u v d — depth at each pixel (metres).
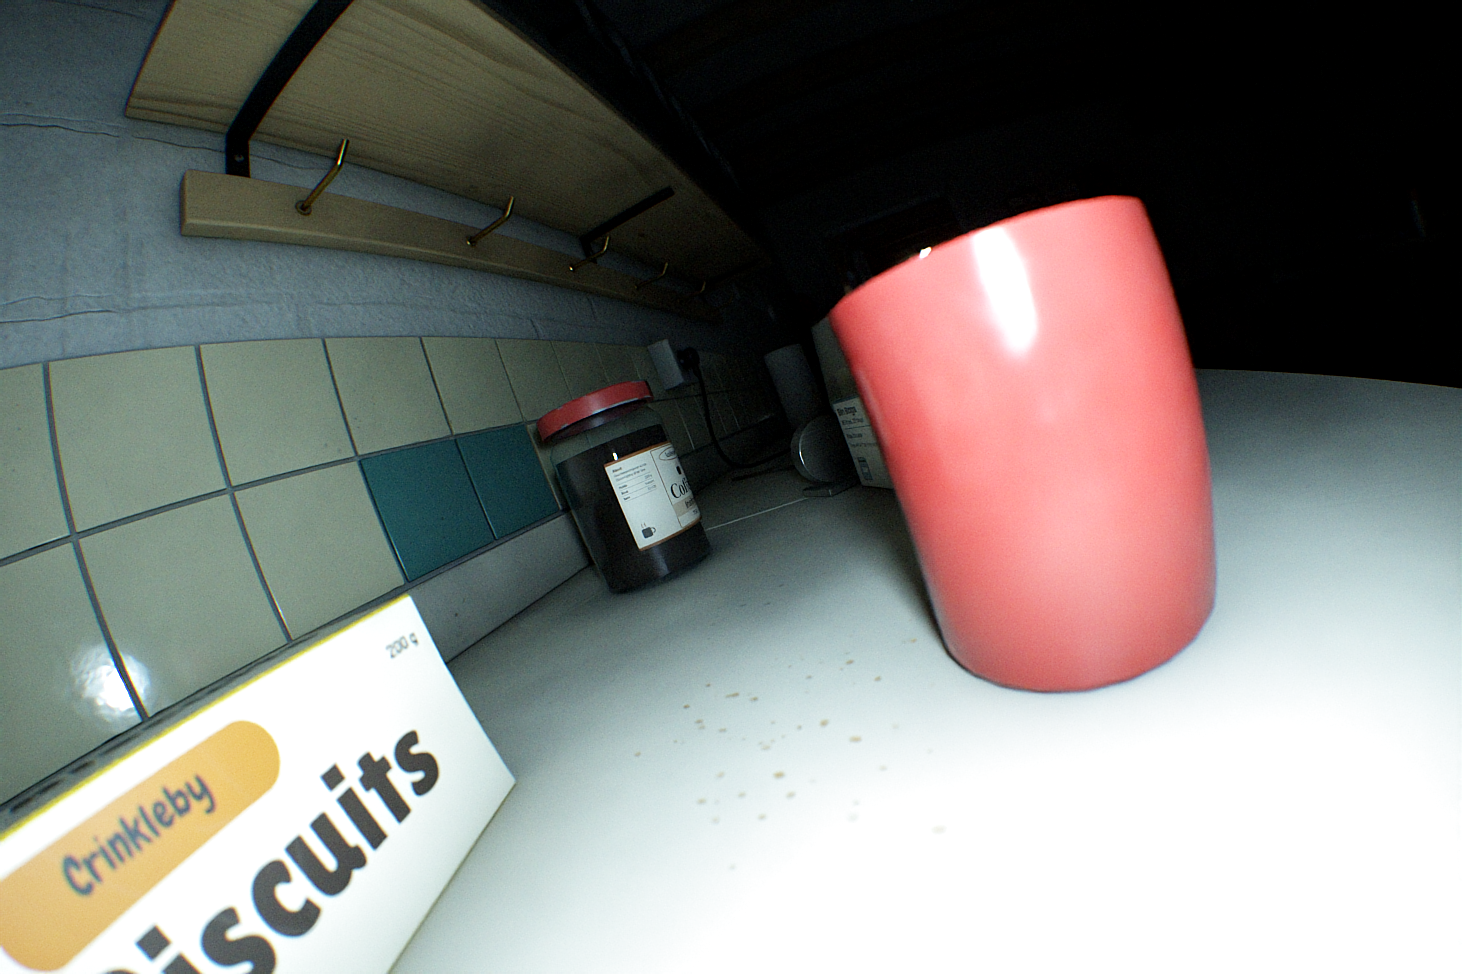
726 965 0.059
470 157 0.407
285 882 0.054
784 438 1.326
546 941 0.070
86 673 0.099
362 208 0.314
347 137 0.287
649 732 0.144
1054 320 0.070
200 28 0.107
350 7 0.171
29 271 0.078
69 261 0.103
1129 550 0.075
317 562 0.247
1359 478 0.085
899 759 0.095
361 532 0.283
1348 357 2.025
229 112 0.181
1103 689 0.085
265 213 0.226
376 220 0.329
